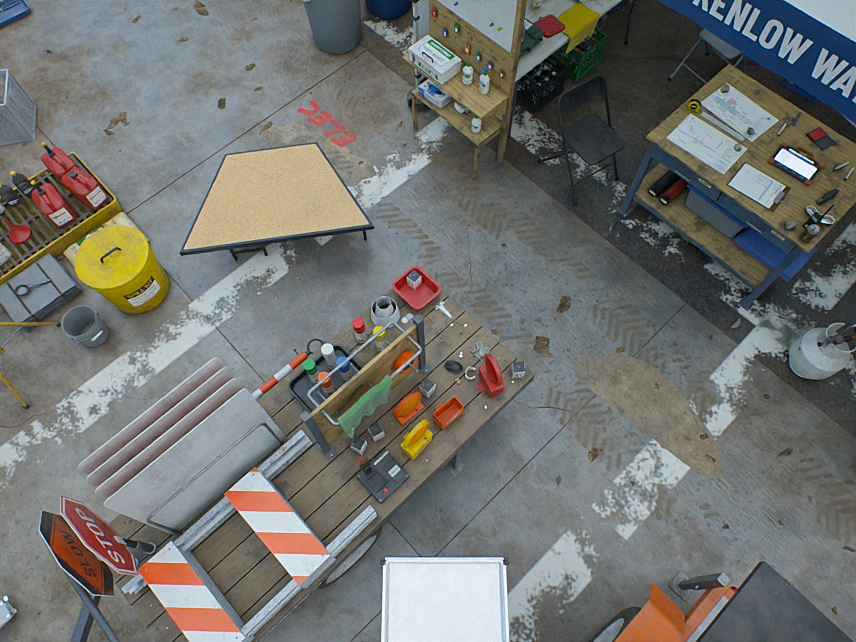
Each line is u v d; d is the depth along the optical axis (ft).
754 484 13.419
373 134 17.462
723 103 14.053
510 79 14.219
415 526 13.190
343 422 9.956
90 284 13.894
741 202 12.975
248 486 10.861
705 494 13.353
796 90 17.786
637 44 18.681
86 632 10.925
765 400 14.169
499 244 15.949
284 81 18.319
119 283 13.889
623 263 15.665
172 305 15.403
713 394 14.247
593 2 15.985
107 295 14.319
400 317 12.767
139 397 14.452
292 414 11.977
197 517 11.230
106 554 8.967
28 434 14.139
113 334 15.112
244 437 10.118
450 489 13.488
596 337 14.866
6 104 16.517
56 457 13.915
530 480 13.537
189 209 16.547
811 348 13.573
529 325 15.021
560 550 12.944
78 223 15.863
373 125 17.592
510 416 14.121
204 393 9.777
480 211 16.361
